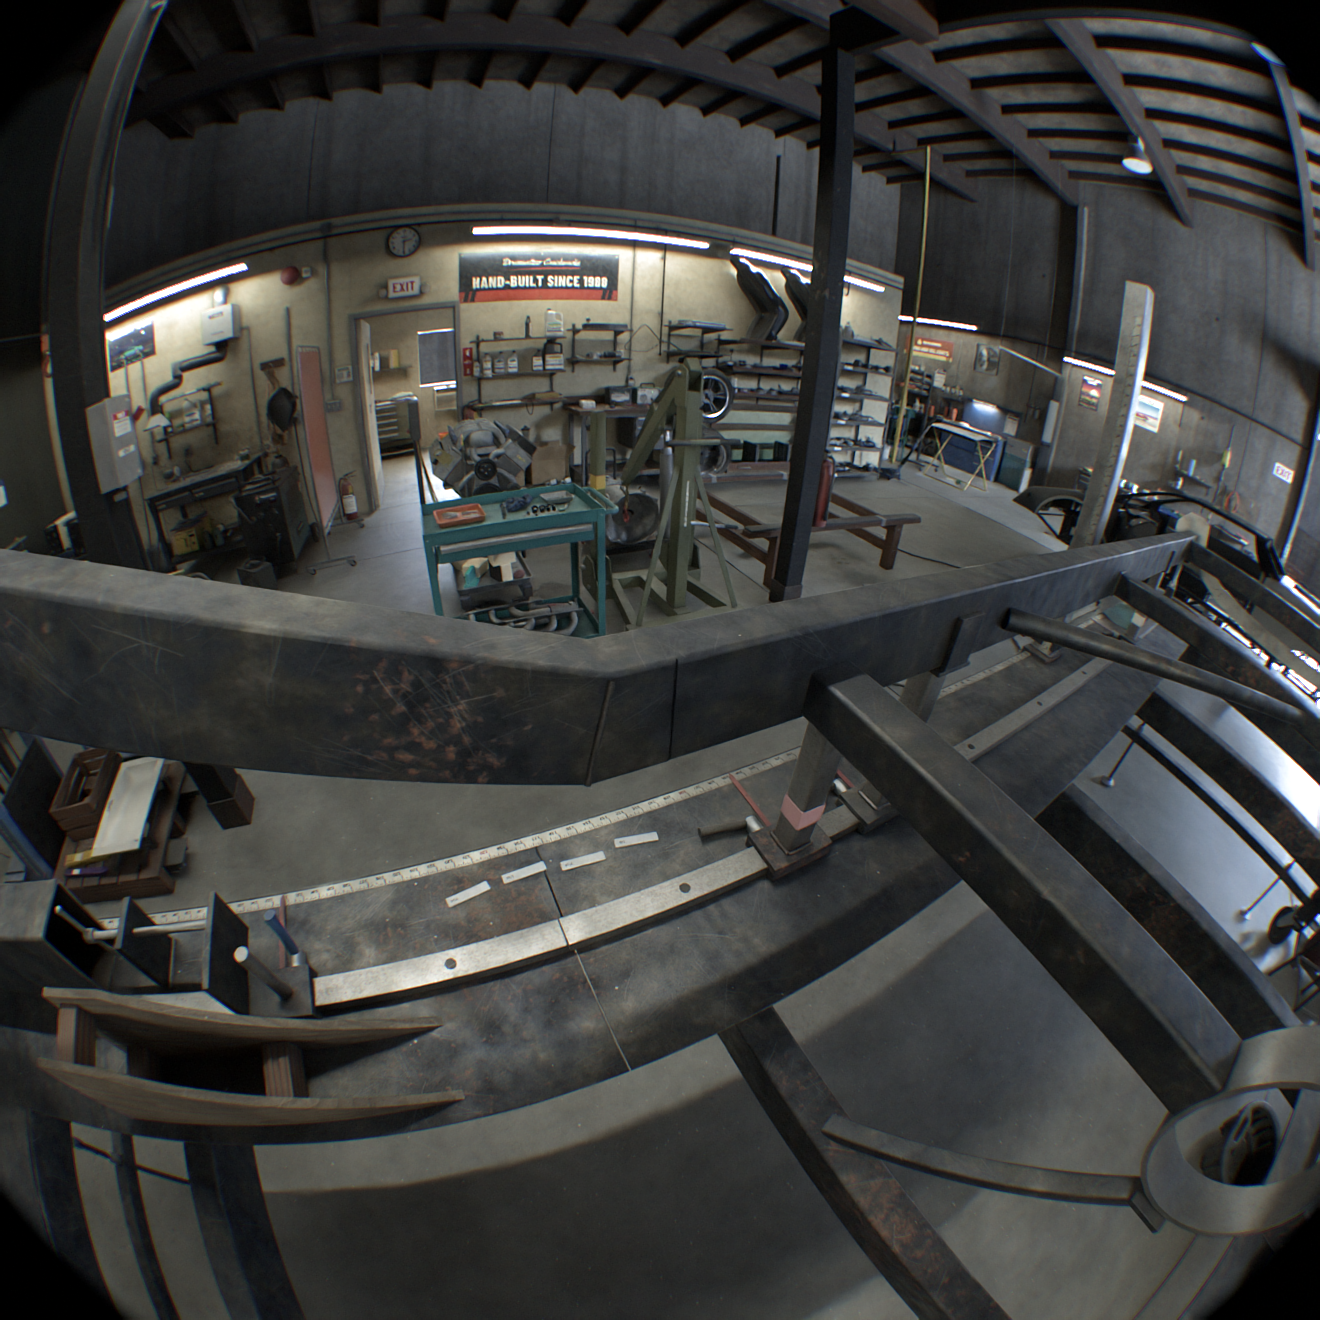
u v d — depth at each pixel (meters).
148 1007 0.249
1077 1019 1.098
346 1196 0.653
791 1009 1.293
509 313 4.385
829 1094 0.404
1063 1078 0.937
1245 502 4.293
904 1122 0.951
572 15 2.897
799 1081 0.420
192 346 2.959
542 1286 0.563
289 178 4.075
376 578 3.513
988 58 2.423
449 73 3.934
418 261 3.682
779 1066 0.436
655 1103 1.051
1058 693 0.993
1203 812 1.771
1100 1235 0.399
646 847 0.681
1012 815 0.305
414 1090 0.373
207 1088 0.283
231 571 3.640
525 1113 0.991
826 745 0.539
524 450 2.783
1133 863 0.625
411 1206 0.689
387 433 6.665
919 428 10.354
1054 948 0.240
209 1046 0.307
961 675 2.817
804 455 2.806
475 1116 0.363
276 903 0.522
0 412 1.398
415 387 7.069
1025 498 4.528
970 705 0.977
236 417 3.595
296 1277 0.358
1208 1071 0.112
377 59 2.975
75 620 0.154
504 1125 0.952
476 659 0.295
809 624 0.417
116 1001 0.225
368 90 3.686
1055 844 0.280
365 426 4.443
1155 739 2.311
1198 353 4.223
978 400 8.591
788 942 0.564
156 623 0.186
